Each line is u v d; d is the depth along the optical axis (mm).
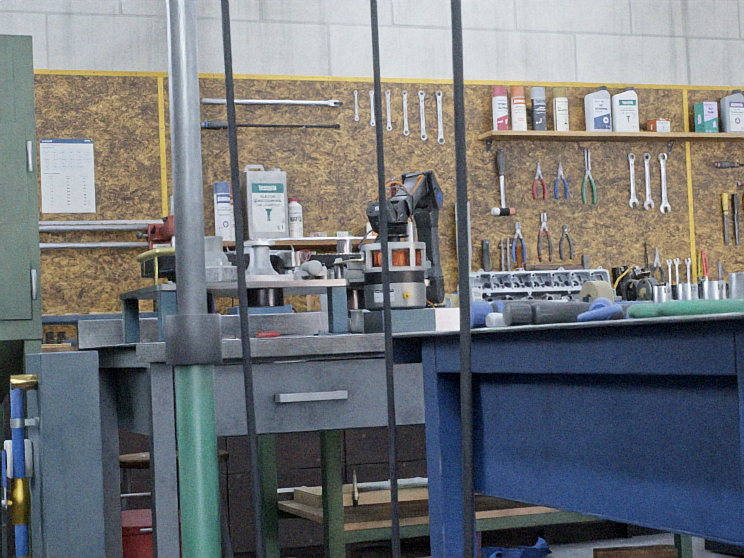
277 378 2599
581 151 6537
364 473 5478
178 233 1169
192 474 1155
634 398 1235
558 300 5841
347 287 2812
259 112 6024
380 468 5501
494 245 6363
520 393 1446
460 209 1150
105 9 5846
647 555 3360
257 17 6066
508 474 1477
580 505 1332
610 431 1276
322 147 6111
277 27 6093
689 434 1155
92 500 2473
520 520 3543
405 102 6243
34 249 2895
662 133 6515
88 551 2466
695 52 6798
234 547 5289
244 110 6002
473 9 6413
